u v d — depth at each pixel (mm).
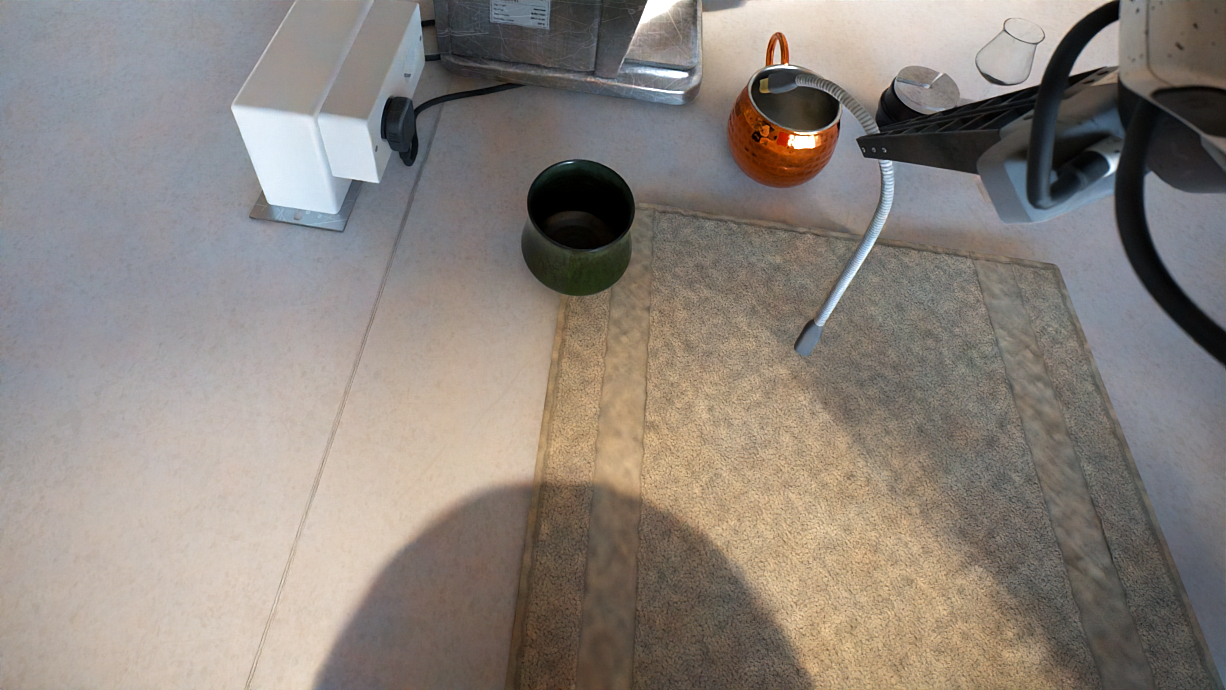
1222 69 207
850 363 591
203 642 458
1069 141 272
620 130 766
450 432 550
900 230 687
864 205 706
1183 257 674
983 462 540
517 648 456
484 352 594
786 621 470
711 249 662
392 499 517
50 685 442
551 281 604
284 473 527
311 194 662
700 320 614
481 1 731
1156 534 510
